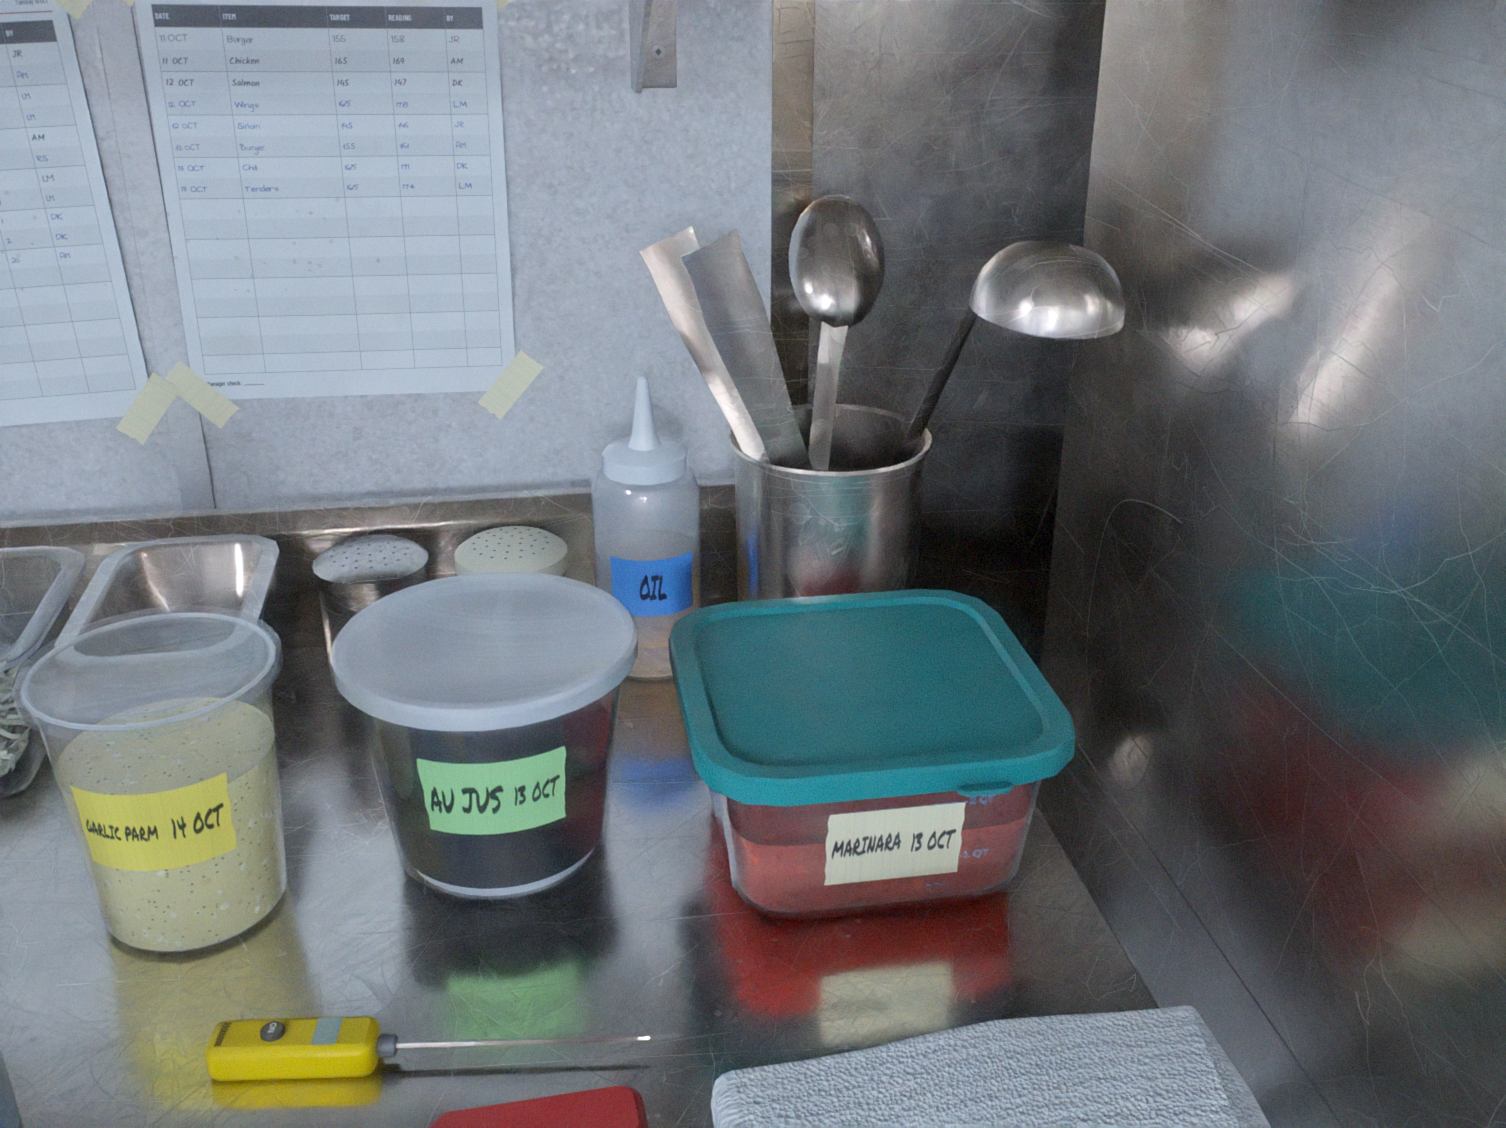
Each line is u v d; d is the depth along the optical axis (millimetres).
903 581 922
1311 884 653
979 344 1061
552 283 994
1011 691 761
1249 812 706
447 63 921
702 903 763
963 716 738
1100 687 884
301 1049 642
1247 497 687
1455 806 545
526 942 734
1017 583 1152
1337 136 592
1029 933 741
